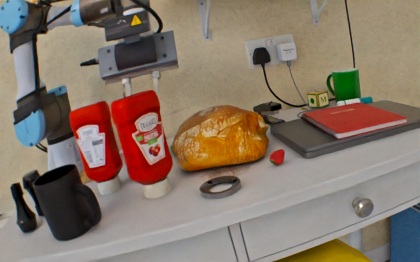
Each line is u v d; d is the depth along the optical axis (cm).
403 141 57.2
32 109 46.9
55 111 56.2
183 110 89.8
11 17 40.5
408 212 108.9
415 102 118.5
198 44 86.8
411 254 111.6
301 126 70.3
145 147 47.2
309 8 95.4
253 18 90.4
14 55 44.5
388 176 55.8
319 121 67.2
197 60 87.8
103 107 51.0
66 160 62.5
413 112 67.6
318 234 53.3
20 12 41.0
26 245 36.4
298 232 51.8
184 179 56.2
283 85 98.6
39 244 37.0
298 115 87.5
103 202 50.9
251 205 43.6
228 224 43.0
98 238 38.9
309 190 46.1
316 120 68.4
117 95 81.9
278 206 45.0
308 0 94.7
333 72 91.5
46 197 35.8
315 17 96.2
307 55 98.9
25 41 44.5
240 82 93.7
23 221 39.5
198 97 90.4
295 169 53.0
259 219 48.8
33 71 48.3
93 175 52.9
